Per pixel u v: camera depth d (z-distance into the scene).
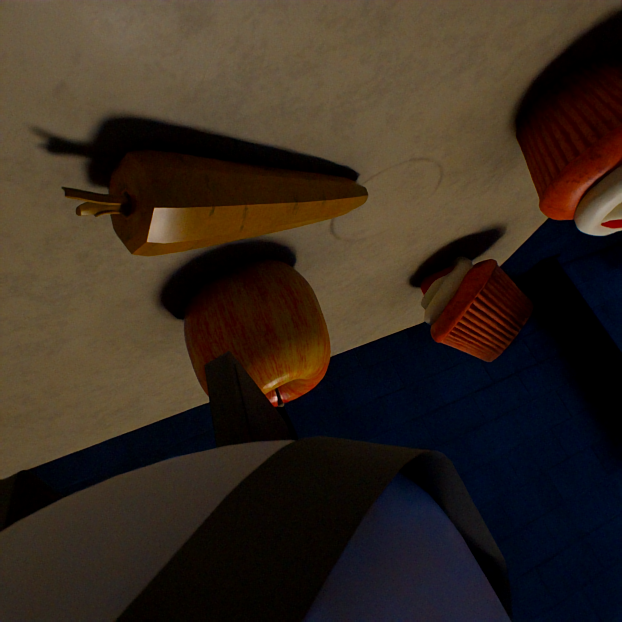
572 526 3.223
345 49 0.176
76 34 0.133
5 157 0.156
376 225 0.304
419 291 0.455
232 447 0.053
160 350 0.327
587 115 0.238
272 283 0.262
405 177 0.270
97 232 0.203
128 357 0.315
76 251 0.208
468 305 0.377
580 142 0.238
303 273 0.319
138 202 0.162
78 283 0.227
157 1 0.134
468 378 3.536
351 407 3.267
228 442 0.065
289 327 0.253
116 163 0.176
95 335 0.274
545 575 3.055
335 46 0.173
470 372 3.561
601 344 3.584
